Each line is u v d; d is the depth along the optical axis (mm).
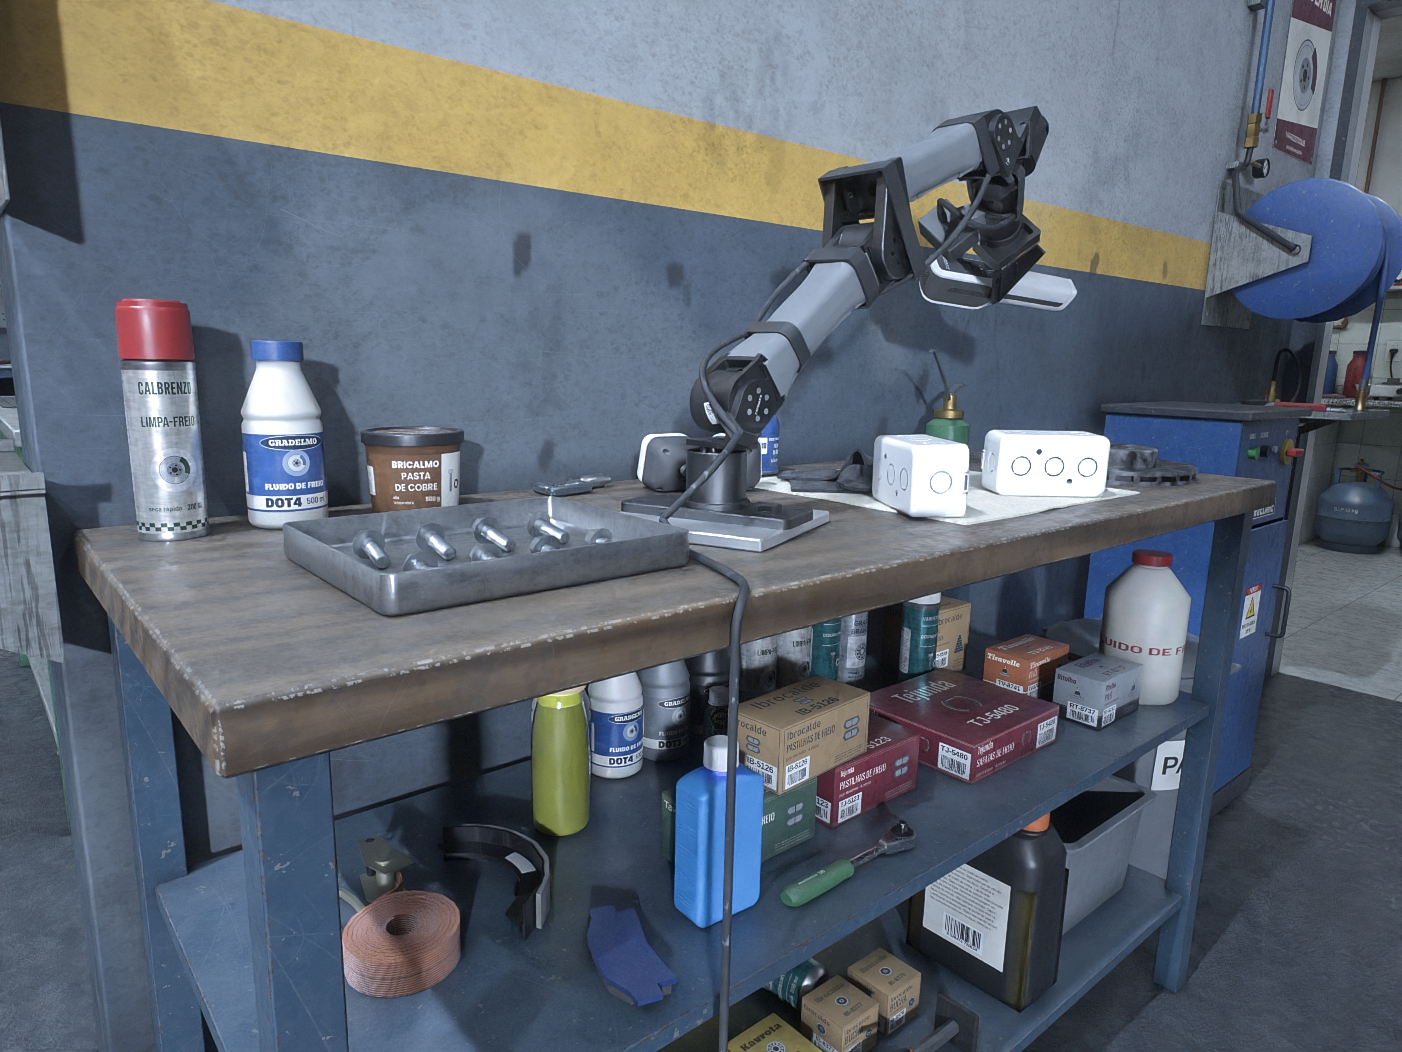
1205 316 2412
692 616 623
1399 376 5287
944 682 1345
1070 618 2197
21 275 787
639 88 1161
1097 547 1011
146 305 753
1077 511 1049
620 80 1141
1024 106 1720
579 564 664
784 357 896
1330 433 5442
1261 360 2741
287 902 490
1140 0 1933
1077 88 1830
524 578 635
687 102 1213
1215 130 2274
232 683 461
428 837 990
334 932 510
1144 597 1392
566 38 1083
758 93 1290
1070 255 1919
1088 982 1284
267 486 837
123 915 924
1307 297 2231
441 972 764
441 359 1047
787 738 940
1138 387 2231
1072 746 1260
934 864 958
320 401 967
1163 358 2296
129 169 824
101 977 921
